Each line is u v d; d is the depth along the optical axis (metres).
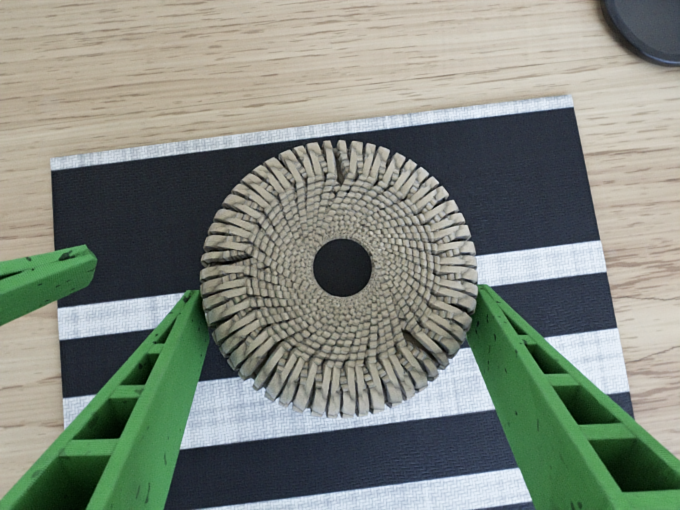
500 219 0.182
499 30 0.194
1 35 0.196
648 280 0.181
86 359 0.177
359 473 0.171
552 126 0.187
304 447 0.172
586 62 0.192
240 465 0.172
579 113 0.190
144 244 0.182
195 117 0.190
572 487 0.076
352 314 0.104
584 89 0.191
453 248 0.108
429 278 0.106
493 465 0.171
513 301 0.178
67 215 0.184
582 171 0.185
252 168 0.186
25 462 0.174
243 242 0.107
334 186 0.109
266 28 0.195
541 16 0.195
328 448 0.172
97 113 0.191
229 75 0.193
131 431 0.079
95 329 0.178
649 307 0.180
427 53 0.193
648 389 0.176
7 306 0.093
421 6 0.196
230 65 0.193
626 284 0.181
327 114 0.190
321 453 0.172
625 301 0.180
